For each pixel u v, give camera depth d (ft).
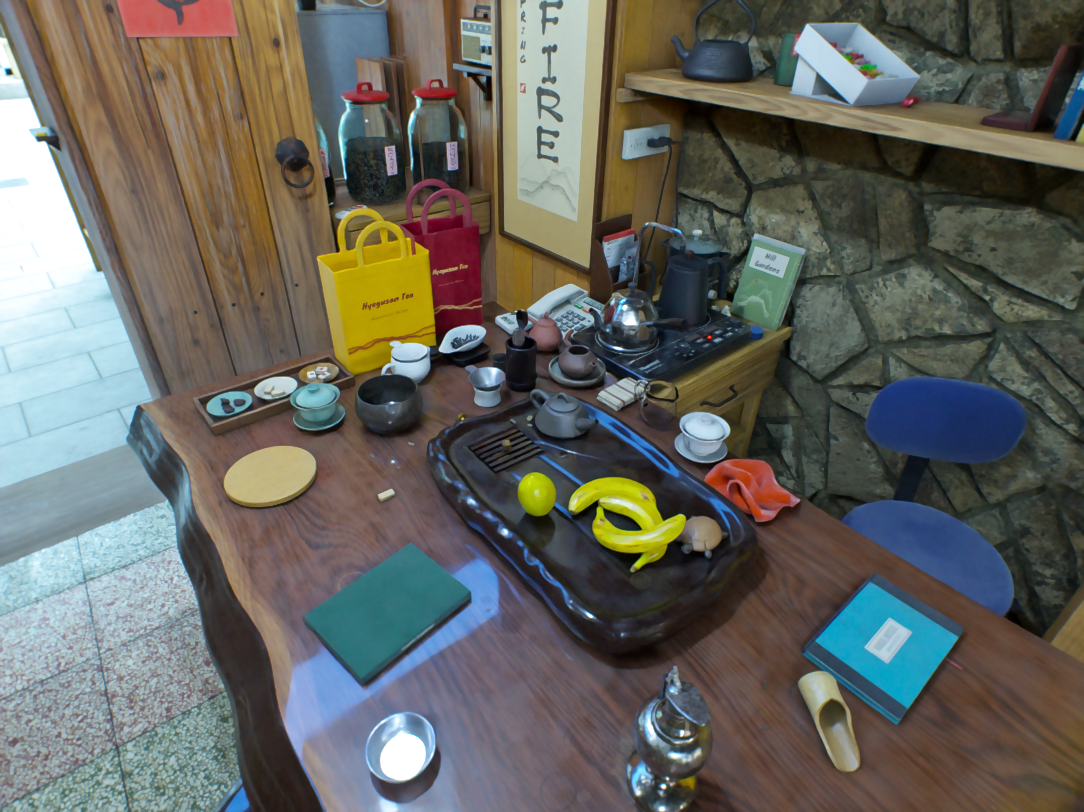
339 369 4.716
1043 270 4.274
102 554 6.493
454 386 4.649
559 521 3.332
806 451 6.268
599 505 3.374
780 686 2.744
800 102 4.246
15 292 11.495
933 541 4.716
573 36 5.359
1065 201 4.059
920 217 4.808
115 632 5.746
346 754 2.471
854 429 5.733
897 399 4.698
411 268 4.592
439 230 5.146
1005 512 5.085
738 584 3.197
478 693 2.689
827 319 5.560
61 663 5.483
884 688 2.701
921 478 5.448
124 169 5.550
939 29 4.220
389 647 2.807
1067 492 4.688
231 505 3.587
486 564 3.271
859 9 4.560
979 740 2.567
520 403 4.154
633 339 4.988
